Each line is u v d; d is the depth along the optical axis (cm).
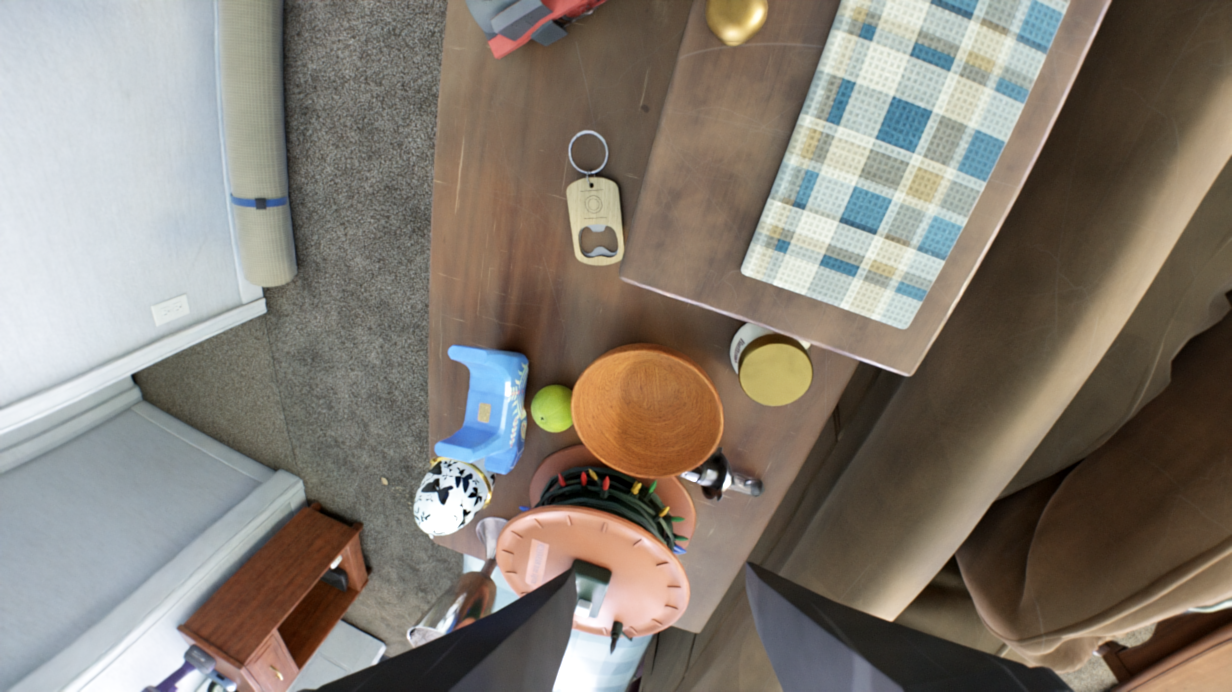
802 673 8.7
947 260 18.3
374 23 98.6
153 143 92.5
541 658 9.6
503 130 30.8
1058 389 23.8
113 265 91.1
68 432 160.2
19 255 71.0
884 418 38.2
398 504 177.2
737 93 17.3
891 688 5.7
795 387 29.6
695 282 21.1
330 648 228.7
